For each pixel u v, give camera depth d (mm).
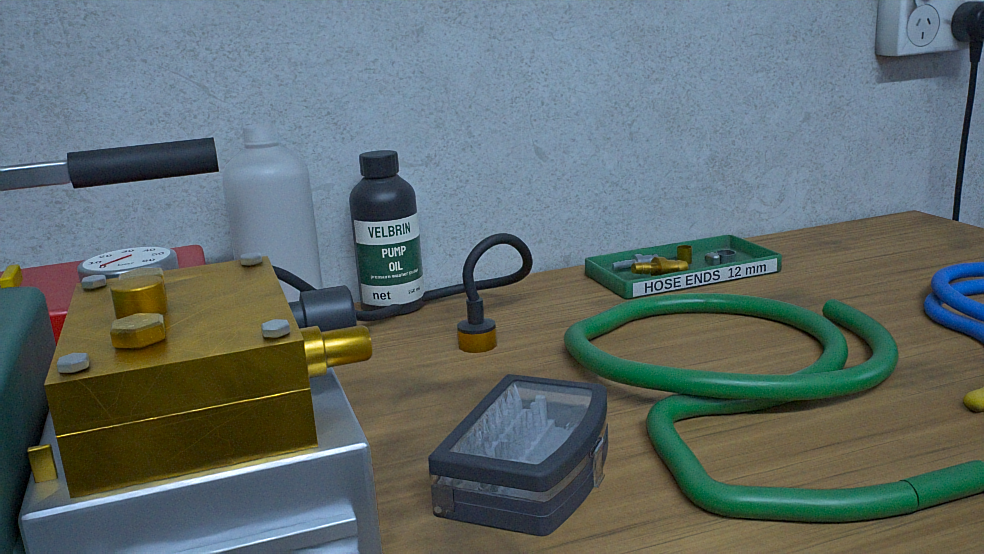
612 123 914
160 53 760
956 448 537
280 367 340
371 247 800
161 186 789
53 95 742
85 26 736
